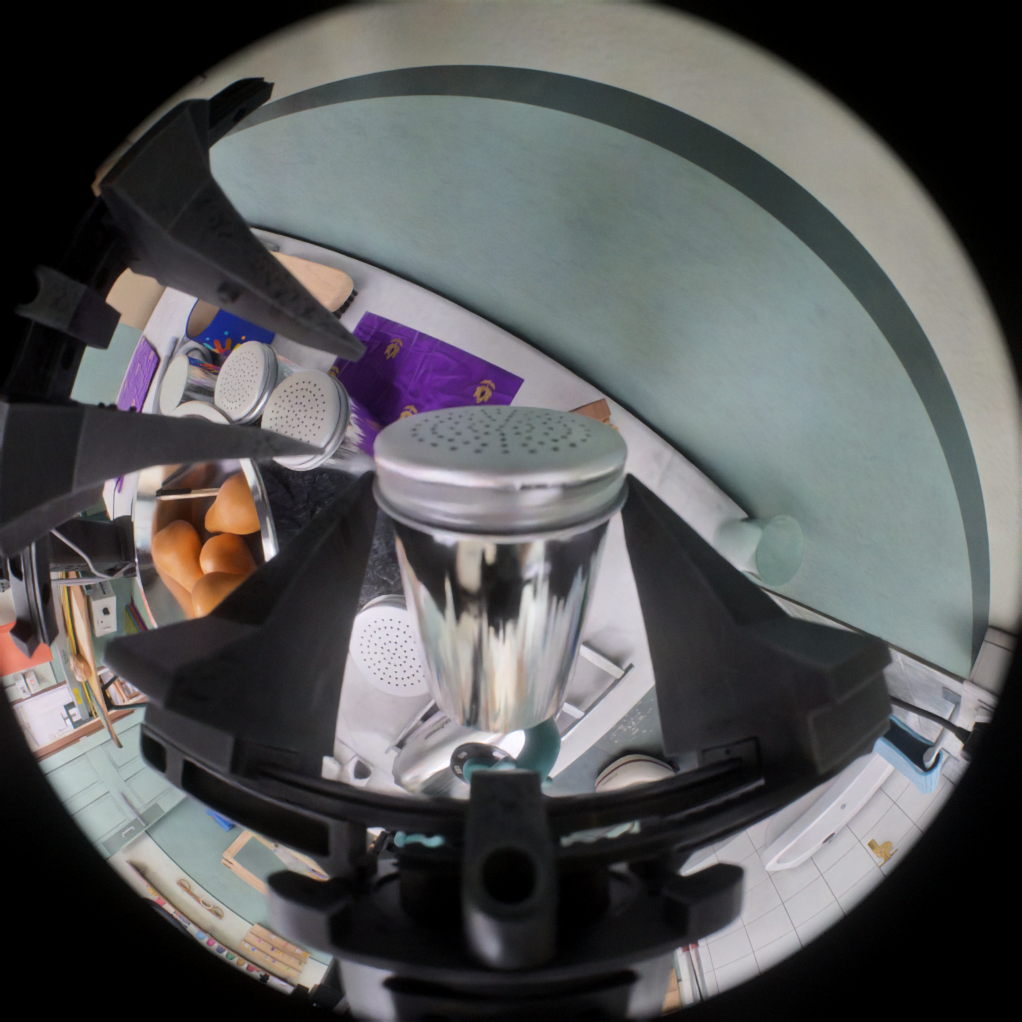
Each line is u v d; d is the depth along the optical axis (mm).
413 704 320
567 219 124
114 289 224
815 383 103
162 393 219
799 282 69
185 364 213
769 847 316
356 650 204
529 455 70
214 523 279
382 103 69
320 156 125
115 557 206
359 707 328
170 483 261
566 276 175
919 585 100
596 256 141
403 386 307
